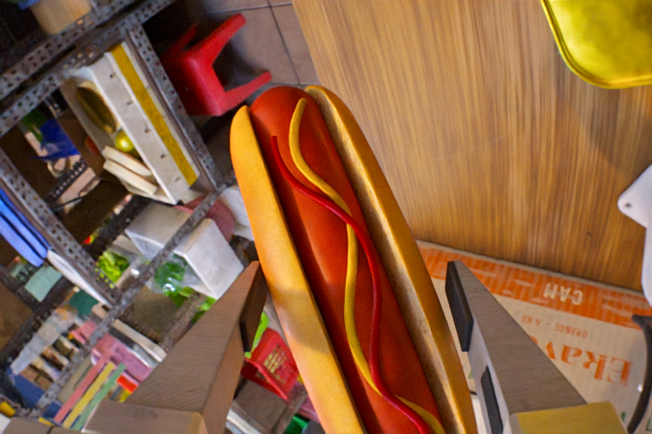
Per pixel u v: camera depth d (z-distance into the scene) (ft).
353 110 1.229
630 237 0.992
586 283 1.168
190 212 5.043
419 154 1.217
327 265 0.431
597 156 0.903
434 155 1.189
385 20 0.966
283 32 4.650
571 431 0.236
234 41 5.129
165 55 4.822
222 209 5.503
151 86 3.978
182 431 0.263
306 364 0.424
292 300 0.427
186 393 0.306
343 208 0.442
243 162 0.459
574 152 0.933
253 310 0.427
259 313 0.453
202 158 4.608
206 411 0.297
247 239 5.946
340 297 0.425
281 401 9.837
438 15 0.887
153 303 6.472
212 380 0.319
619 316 1.059
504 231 1.246
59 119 4.869
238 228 5.688
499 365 0.314
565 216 1.078
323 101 0.485
